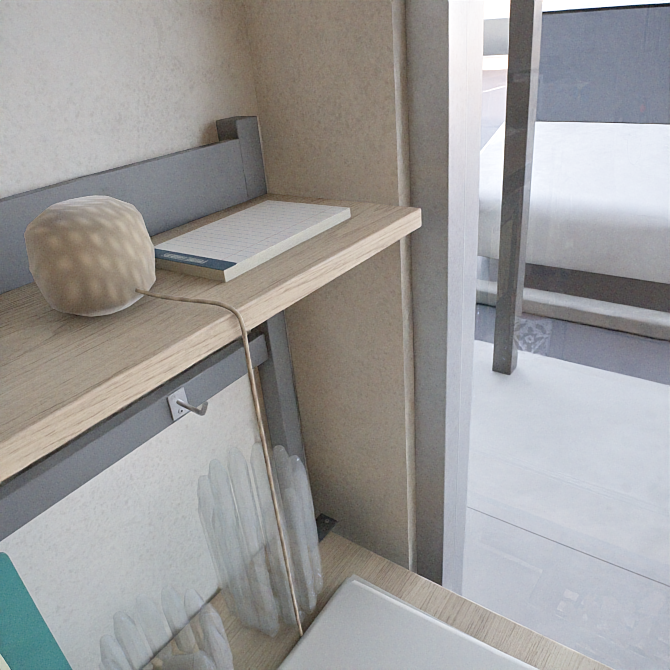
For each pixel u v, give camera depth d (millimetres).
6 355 341
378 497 881
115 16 511
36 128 477
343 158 644
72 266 344
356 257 477
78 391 295
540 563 1803
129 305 389
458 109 588
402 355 722
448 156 594
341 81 602
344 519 965
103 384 300
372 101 590
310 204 563
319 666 685
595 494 2048
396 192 622
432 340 714
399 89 577
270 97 668
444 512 844
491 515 2007
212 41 608
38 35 460
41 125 480
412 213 542
